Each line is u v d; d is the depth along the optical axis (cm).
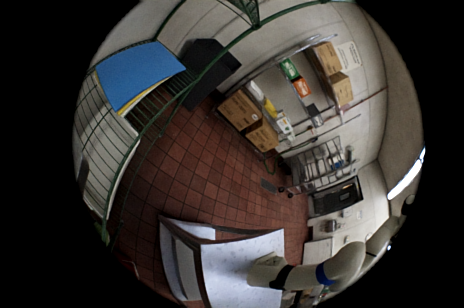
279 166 253.7
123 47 13.5
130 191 47.4
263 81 148.2
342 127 178.3
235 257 23.5
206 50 74.2
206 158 122.3
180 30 45.3
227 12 60.0
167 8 14.8
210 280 12.9
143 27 14.8
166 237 44.6
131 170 54.7
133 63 18.8
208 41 90.3
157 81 28.1
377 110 124.8
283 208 205.6
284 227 181.0
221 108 142.5
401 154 72.7
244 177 157.8
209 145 132.8
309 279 10.6
